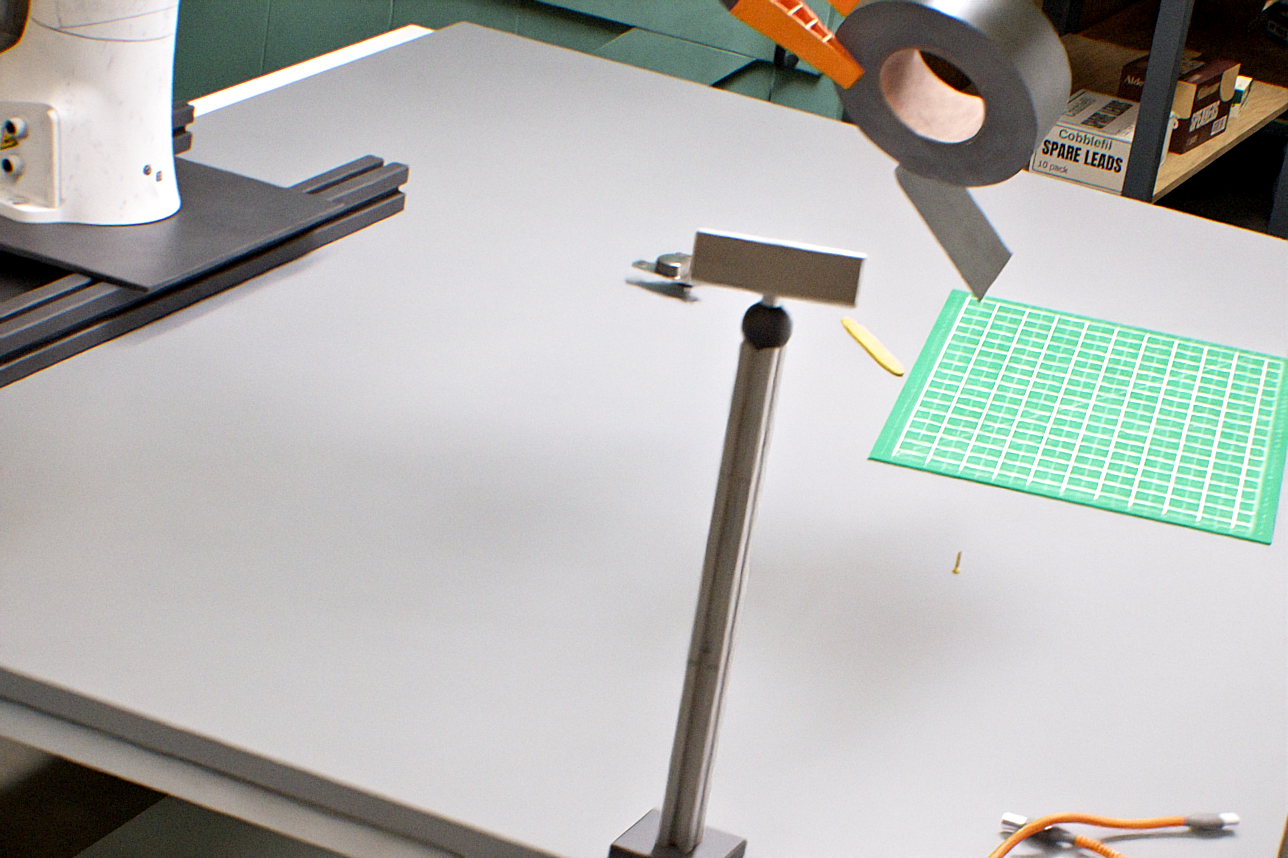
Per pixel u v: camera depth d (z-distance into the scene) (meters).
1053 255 3.265
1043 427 2.830
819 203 3.299
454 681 2.239
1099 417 2.872
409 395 2.682
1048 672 2.397
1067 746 2.294
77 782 3.991
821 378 2.861
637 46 3.842
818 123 3.546
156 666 2.191
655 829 2.071
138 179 2.790
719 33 3.801
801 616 2.418
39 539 2.337
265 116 3.276
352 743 2.138
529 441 2.635
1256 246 3.393
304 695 2.187
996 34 2.364
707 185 3.295
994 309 3.084
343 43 3.997
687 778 2.041
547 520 2.502
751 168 3.367
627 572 2.440
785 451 2.699
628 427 2.693
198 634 2.243
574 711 2.226
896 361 2.916
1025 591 2.521
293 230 2.856
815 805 2.159
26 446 2.476
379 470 2.538
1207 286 3.252
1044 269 3.221
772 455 2.687
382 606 2.325
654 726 2.225
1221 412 2.930
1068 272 3.224
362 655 2.252
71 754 2.173
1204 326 3.142
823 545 2.540
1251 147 7.289
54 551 2.323
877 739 2.259
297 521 2.431
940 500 2.656
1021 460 2.754
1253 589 2.592
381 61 3.504
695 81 3.829
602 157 3.324
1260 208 6.885
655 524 2.526
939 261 3.194
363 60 3.497
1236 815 2.240
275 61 4.037
